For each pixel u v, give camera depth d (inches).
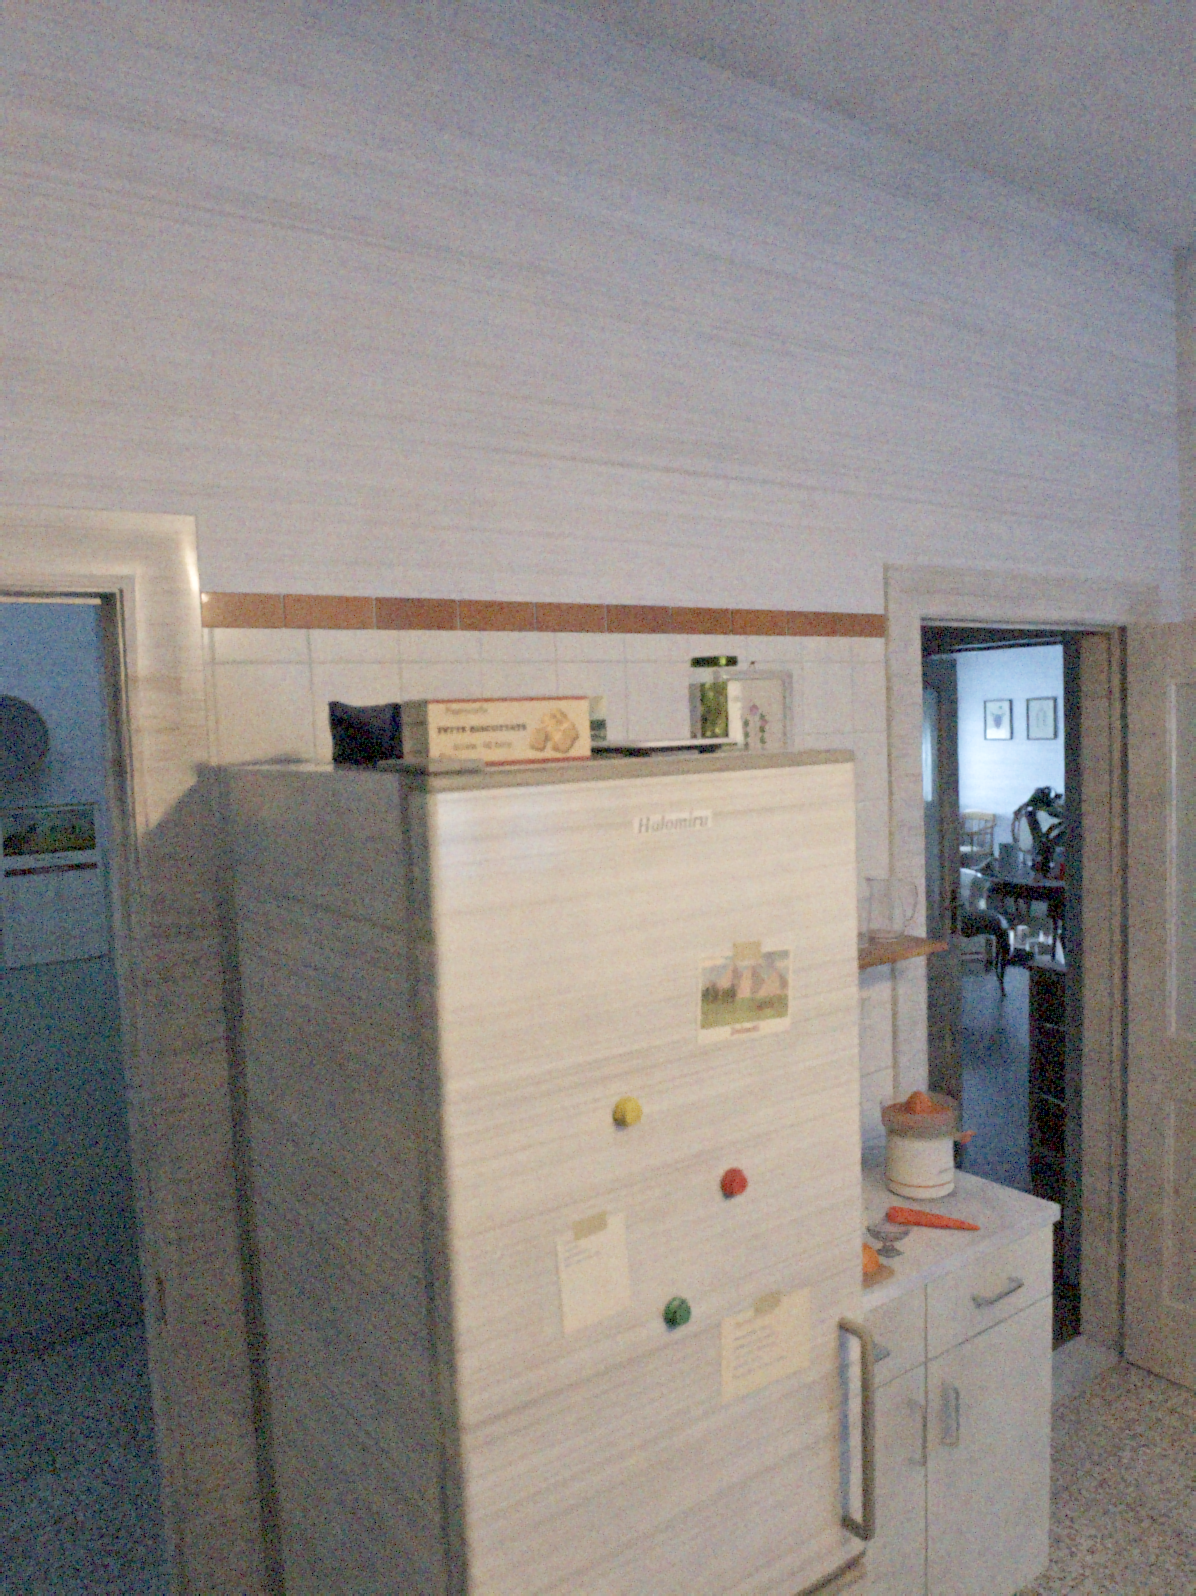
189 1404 67.24
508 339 77.74
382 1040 49.46
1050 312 112.69
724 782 52.98
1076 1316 136.99
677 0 78.68
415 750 52.45
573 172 80.22
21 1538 103.72
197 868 66.41
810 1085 56.92
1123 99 93.17
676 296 85.83
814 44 84.57
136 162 63.55
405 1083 47.90
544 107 78.67
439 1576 49.00
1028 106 94.19
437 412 74.92
